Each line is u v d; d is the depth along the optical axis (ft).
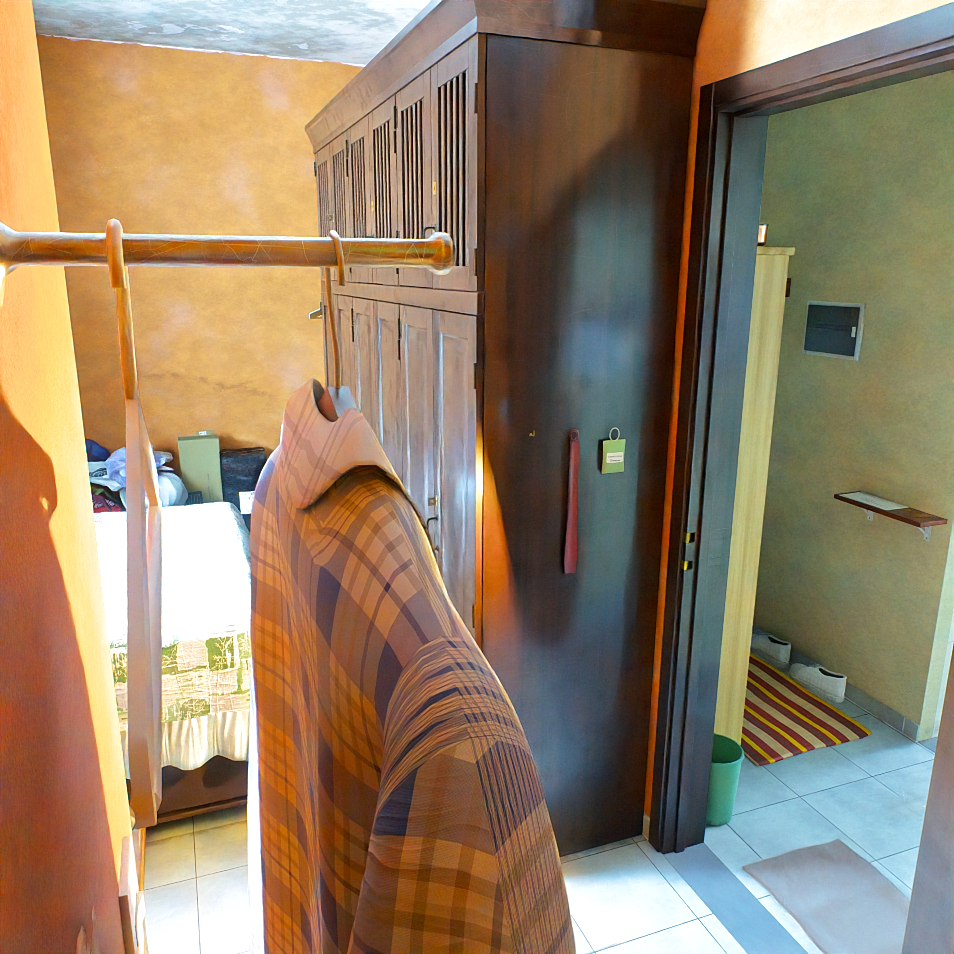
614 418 7.008
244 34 13.931
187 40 14.316
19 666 1.269
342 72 15.806
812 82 5.387
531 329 6.530
